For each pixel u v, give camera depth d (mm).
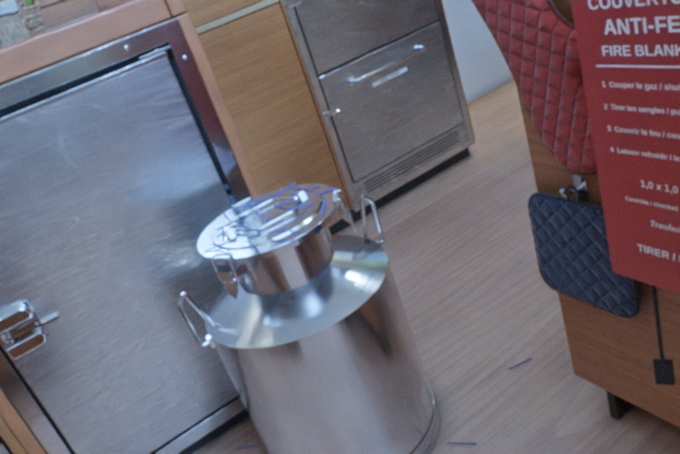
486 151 2489
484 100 3029
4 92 1098
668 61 643
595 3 680
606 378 1122
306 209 1115
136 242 1272
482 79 3075
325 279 1114
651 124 695
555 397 1287
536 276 1667
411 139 2303
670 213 731
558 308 1526
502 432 1251
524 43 857
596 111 748
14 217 1148
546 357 1394
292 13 1966
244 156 1352
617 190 779
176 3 1211
